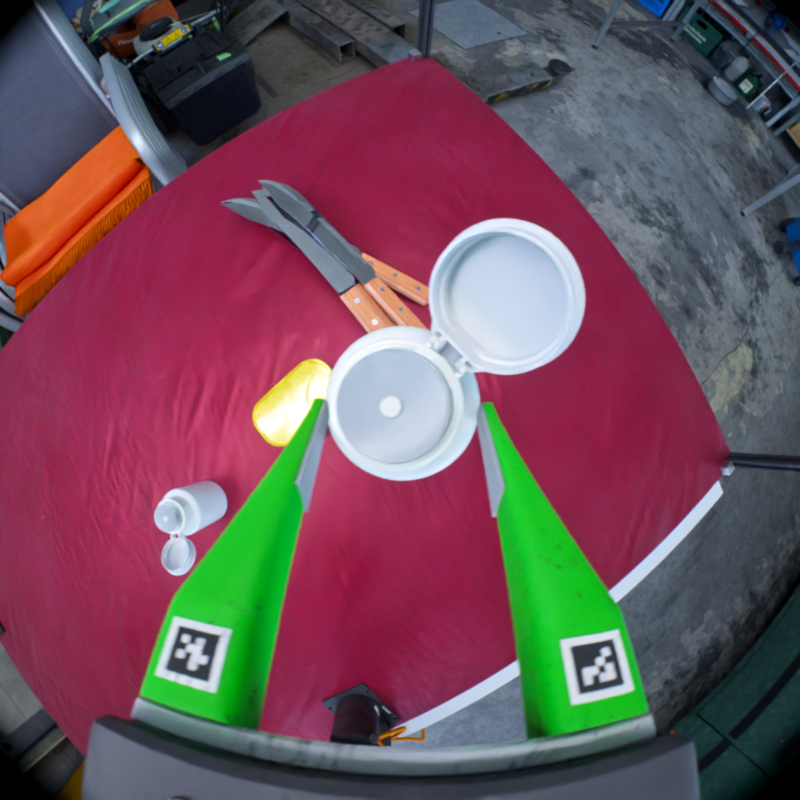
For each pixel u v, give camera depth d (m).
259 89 1.415
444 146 0.494
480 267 0.102
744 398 1.347
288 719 0.416
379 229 0.479
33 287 0.621
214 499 0.410
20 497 0.428
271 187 0.424
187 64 0.981
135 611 0.423
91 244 0.629
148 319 0.461
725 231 1.422
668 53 1.566
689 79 1.544
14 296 0.629
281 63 1.435
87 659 0.407
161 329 0.460
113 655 0.412
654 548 0.451
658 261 1.385
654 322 0.479
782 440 1.337
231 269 0.469
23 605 0.408
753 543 1.288
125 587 0.426
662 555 0.454
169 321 0.461
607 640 0.052
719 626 1.250
